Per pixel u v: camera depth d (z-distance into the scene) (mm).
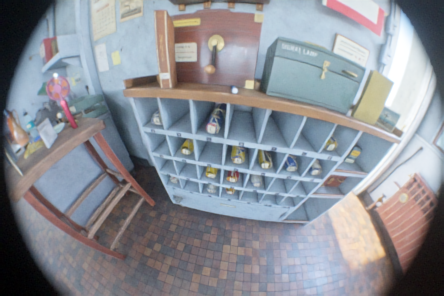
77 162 508
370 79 222
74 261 341
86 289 243
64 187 409
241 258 638
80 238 284
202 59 389
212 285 495
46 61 355
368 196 905
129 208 819
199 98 321
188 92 314
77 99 596
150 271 502
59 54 336
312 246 669
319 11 322
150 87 344
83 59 515
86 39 454
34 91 429
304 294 408
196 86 373
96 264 410
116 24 447
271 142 419
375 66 366
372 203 825
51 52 365
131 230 684
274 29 430
